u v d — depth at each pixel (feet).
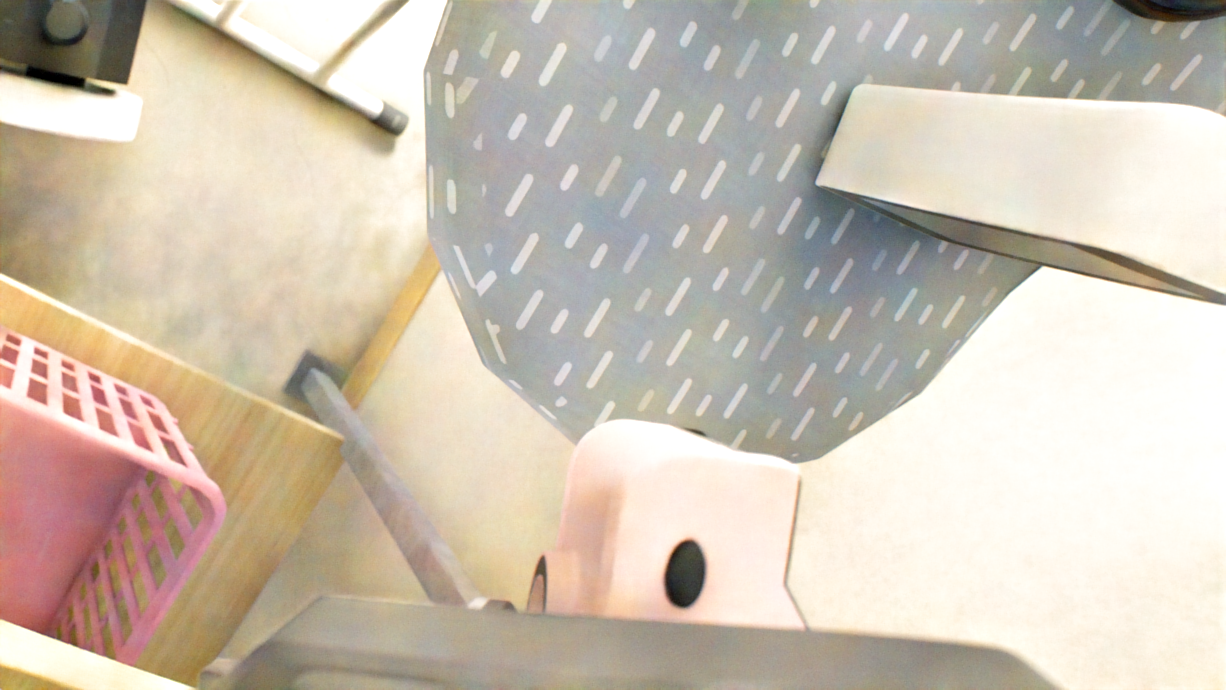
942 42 0.856
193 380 3.162
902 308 0.936
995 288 0.953
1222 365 1.251
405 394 3.506
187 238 3.706
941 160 0.723
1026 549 1.347
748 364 0.918
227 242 3.736
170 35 3.483
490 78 0.789
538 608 0.596
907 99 0.771
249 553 3.385
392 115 3.600
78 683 1.130
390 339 3.793
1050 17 0.869
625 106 0.816
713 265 0.878
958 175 0.705
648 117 0.823
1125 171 0.591
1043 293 1.492
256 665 0.366
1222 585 1.158
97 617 2.948
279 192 3.716
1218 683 1.127
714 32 0.811
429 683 0.333
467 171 0.814
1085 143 0.618
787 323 0.913
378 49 3.624
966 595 1.392
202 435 3.223
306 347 3.914
